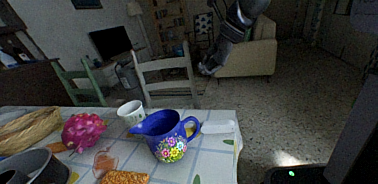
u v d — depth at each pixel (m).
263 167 1.037
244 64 1.925
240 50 1.841
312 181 0.704
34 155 0.409
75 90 1.101
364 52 1.779
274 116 1.446
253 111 1.572
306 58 2.456
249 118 1.492
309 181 0.706
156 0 3.978
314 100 1.533
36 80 1.845
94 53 2.985
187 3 3.824
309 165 0.769
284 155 1.084
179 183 0.320
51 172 0.351
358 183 0.533
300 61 2.403
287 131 1.262
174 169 0.351
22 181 0.340
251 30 1.916
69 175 0.394
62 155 0.475
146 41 4.602
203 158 0.362
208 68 0.413
